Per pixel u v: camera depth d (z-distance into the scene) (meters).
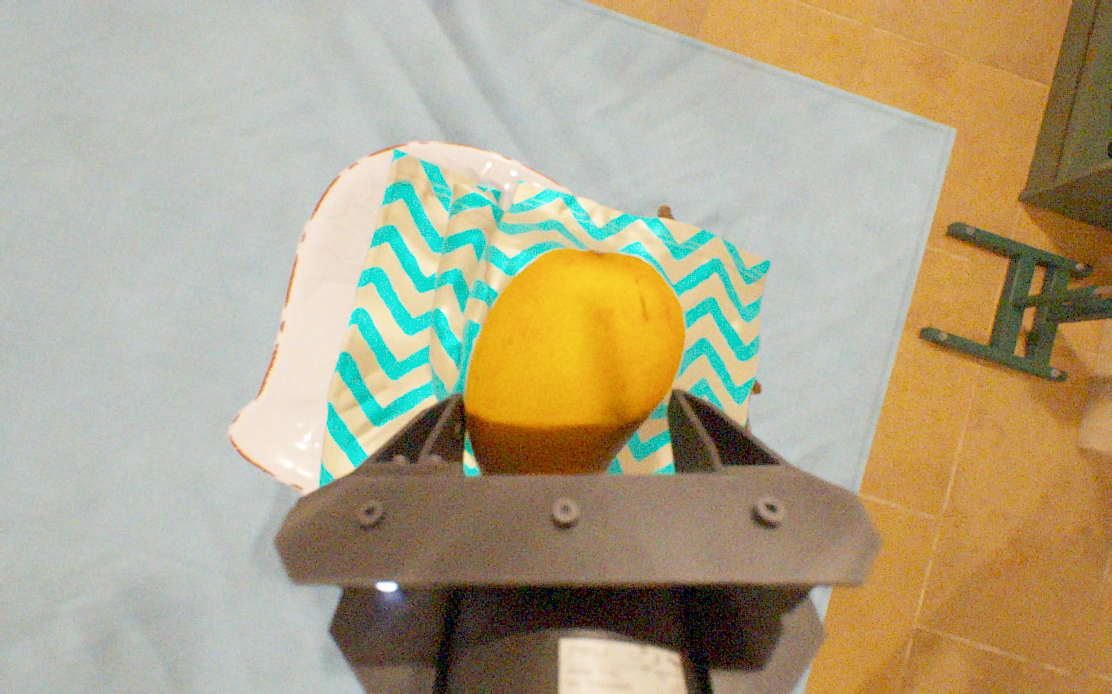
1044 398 1.170
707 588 0.095
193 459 0.315
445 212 0.307
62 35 0.330
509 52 0.342
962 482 1.149
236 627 0.310
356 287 0.281
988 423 1.161
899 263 0.343
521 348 0.125
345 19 0.338
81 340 0.317
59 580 0.307
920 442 1.151
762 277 0.337
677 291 0.311
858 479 0.332
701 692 0.086
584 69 0.343
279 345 0.249
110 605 0.307
